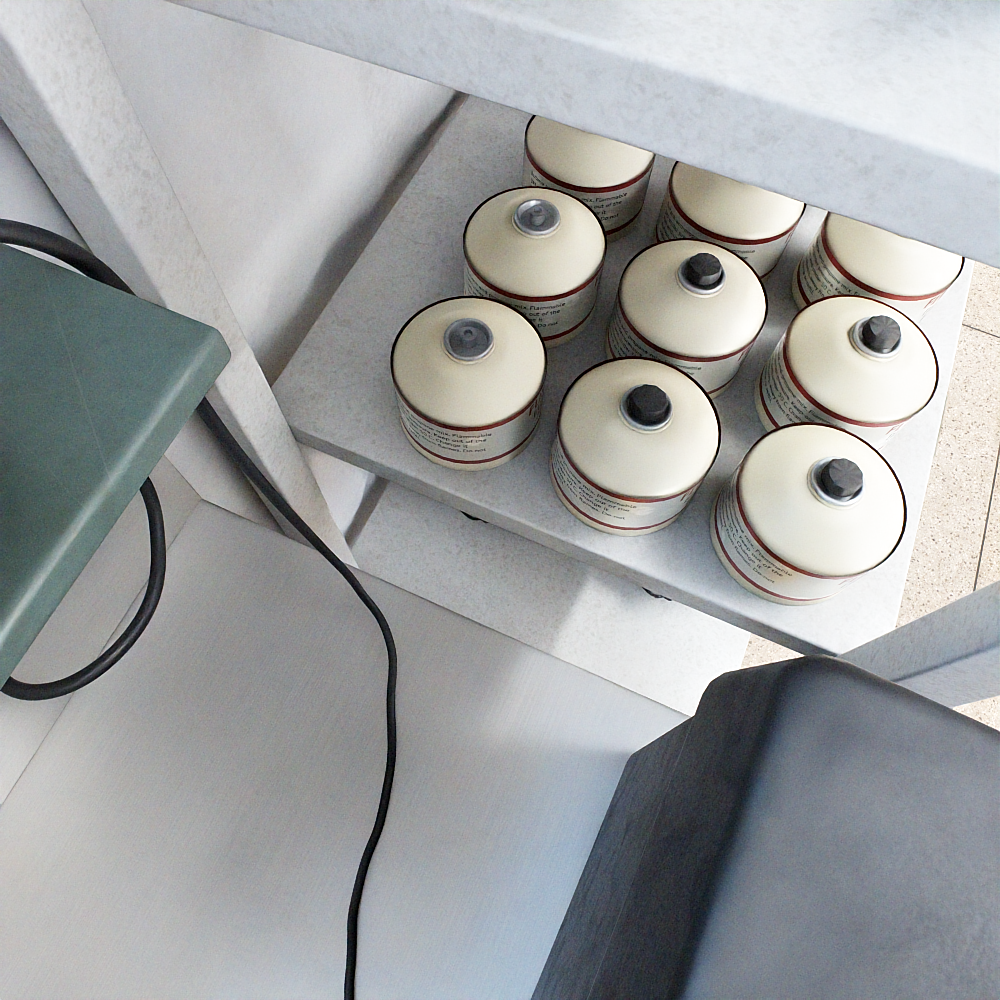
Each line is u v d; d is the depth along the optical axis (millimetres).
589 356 588
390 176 668
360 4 220
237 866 437
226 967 416
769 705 215
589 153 569
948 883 192
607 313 605
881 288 537
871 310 506
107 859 438
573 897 424
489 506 535
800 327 517
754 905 189
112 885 432
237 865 438
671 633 883
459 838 446
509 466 547
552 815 451
